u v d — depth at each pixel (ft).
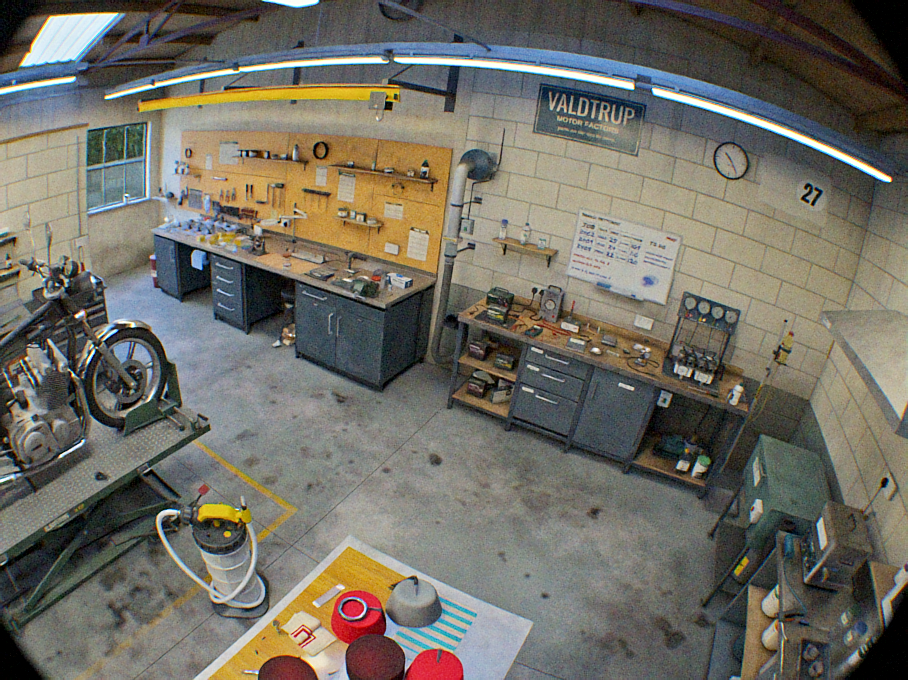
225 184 18.167
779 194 9.451
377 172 14.039
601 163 11.556
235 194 18.045
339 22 13.381
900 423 3.501
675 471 11.355
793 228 9.540
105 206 18.618
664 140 10.530
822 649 3.714
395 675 3.785
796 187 9.132
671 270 11.584
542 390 12.332
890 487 4.866
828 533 4.862
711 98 6.180
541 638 7.307
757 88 8.736
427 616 4.667
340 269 14.829
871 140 7.414
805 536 5.524
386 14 12.441
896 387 3.971
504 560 9.053
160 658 5.473
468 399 13.615
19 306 9.630
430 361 16.282
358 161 14.817
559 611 7.899
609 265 12.376
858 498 6.033
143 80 12.724
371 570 5.383
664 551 9.383
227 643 6.230
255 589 7.039
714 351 11.692
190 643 5.979
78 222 10.967
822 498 6.637
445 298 13.436
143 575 6.929
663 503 10.913
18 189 8.541
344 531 9.251
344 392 13.996
